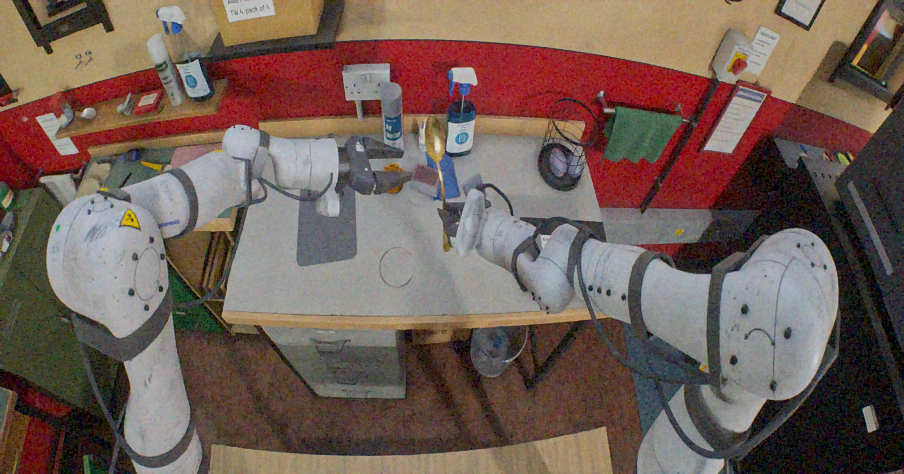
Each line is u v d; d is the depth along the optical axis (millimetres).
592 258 404
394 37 973
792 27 857
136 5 768
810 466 858
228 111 1093
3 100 786
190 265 1351
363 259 990
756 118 1148
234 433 1521
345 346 1116
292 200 1065
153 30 836
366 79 1025
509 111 1180
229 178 446
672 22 921
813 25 832
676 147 1303
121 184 1048
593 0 895
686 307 262
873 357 659
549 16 937
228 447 736
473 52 1020
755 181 1453
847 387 750
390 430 1608
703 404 296
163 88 984
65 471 1200
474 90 1117
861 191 763
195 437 347
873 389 645
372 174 651
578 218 1093
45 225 1052
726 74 963
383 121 1067
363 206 1069
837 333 169
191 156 1125
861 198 764
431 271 985
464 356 1794
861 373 699
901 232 605
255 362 1695
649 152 1227
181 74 876
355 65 1023
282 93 1071
